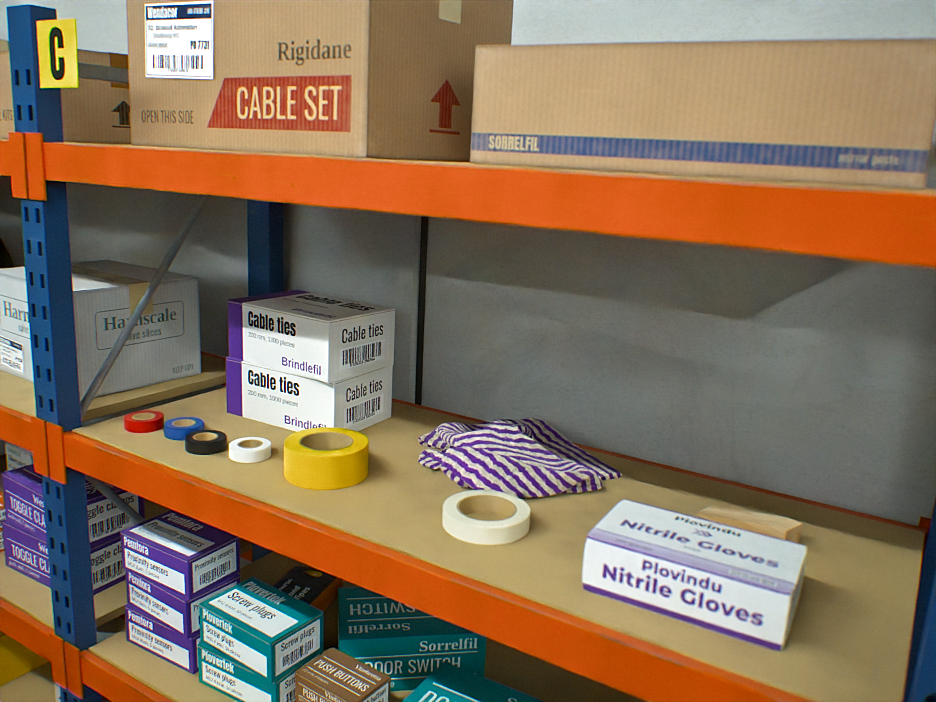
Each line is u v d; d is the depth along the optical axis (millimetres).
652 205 695
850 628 826
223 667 1262
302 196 907
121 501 1414
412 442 1301
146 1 1129
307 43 974
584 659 812
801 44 787
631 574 843
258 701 1234
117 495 1409
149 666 1331
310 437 1170
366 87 935
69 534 1309
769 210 645
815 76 786
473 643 1307
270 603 1286
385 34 944
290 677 1234
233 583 1358
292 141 1014
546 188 746
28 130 1169
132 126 1193
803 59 789
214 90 1081
